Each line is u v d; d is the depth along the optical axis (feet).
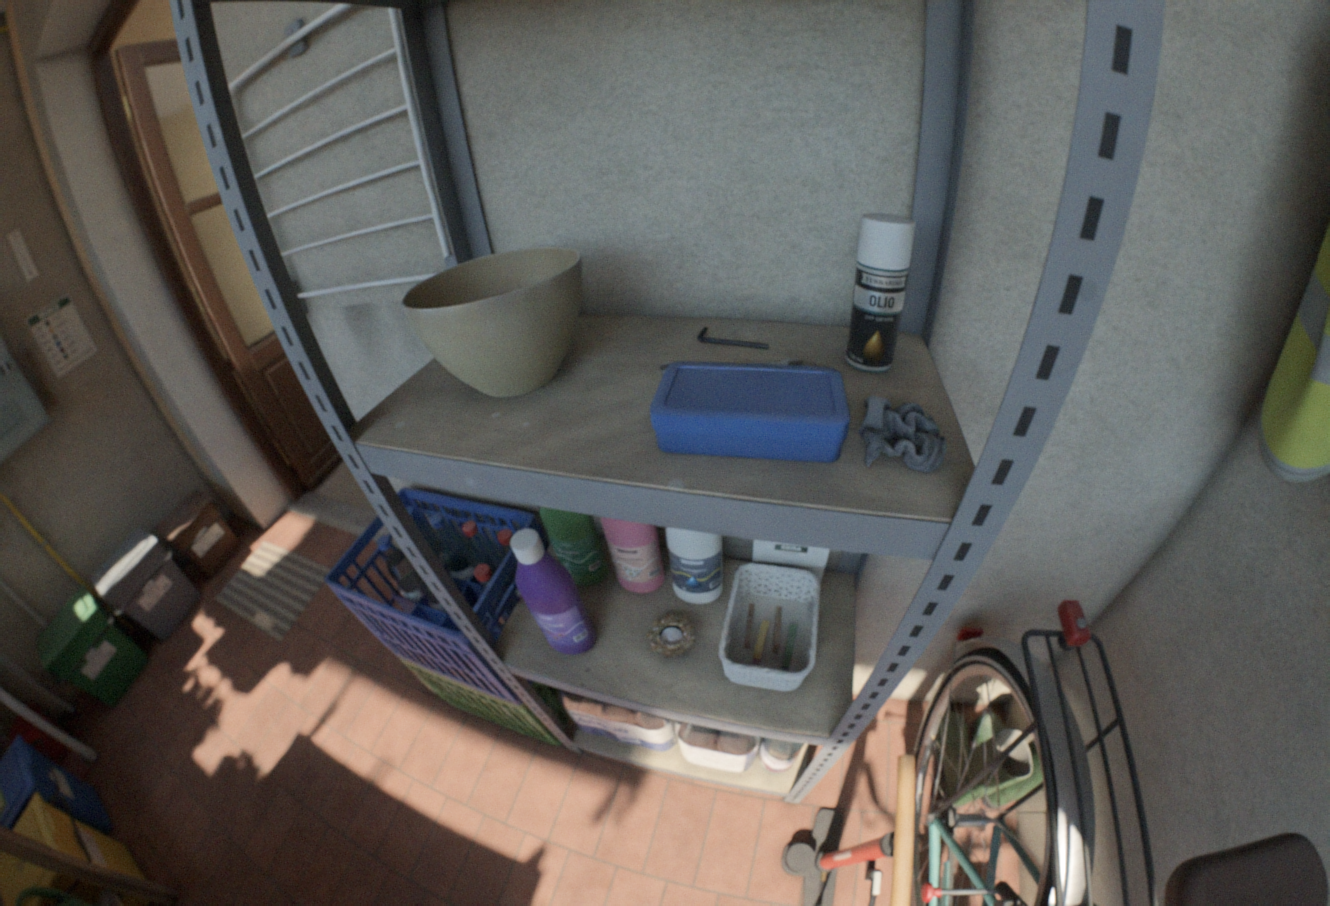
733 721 2.011
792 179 1.456
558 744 3.520
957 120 1.133
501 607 2.626
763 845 2.806
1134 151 0.396
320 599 4.817
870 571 2.622
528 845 2.848
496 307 1.124
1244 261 0.983
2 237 1.884
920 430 1.126
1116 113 0.378
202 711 3.389
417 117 1.502
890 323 1.309
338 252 2.115
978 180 1.261
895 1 0.982
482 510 3.092
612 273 1.866
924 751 2.830
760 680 2.071
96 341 3.552
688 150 1.477
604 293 1.936
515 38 1.302
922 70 1.099
